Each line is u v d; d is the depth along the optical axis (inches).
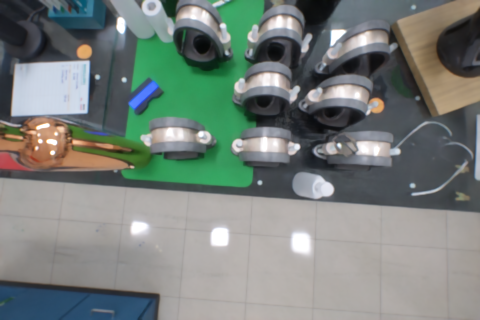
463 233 54.10
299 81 16.49
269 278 53.28
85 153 8.80
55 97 16.01
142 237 54.38
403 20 15.77
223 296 52.92
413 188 15.67
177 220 54.75
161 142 10.41
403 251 53.75
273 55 15.71
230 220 54.69
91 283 53.35
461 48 14.09
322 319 52.30
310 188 11.30
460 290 52.79
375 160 10.44
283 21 11.15
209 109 15.76
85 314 42.11
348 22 16.94
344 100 10.80
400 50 16.70
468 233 54.10
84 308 43.78
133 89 15.93
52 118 7.90
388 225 54.38
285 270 53.45
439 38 15.43
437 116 16.18
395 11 17.01
